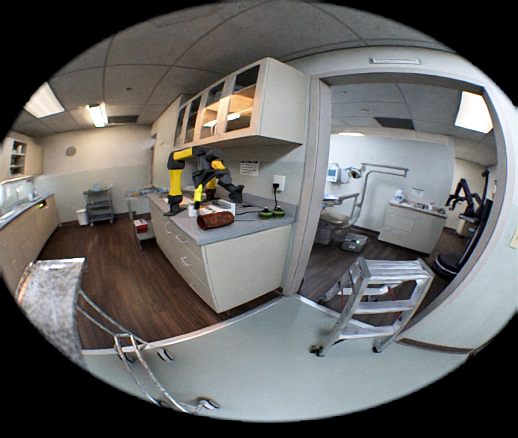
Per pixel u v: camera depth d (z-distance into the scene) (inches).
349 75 23.38
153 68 25.88
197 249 31.80
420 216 76.42
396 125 79.71
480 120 22.35
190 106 49.18
